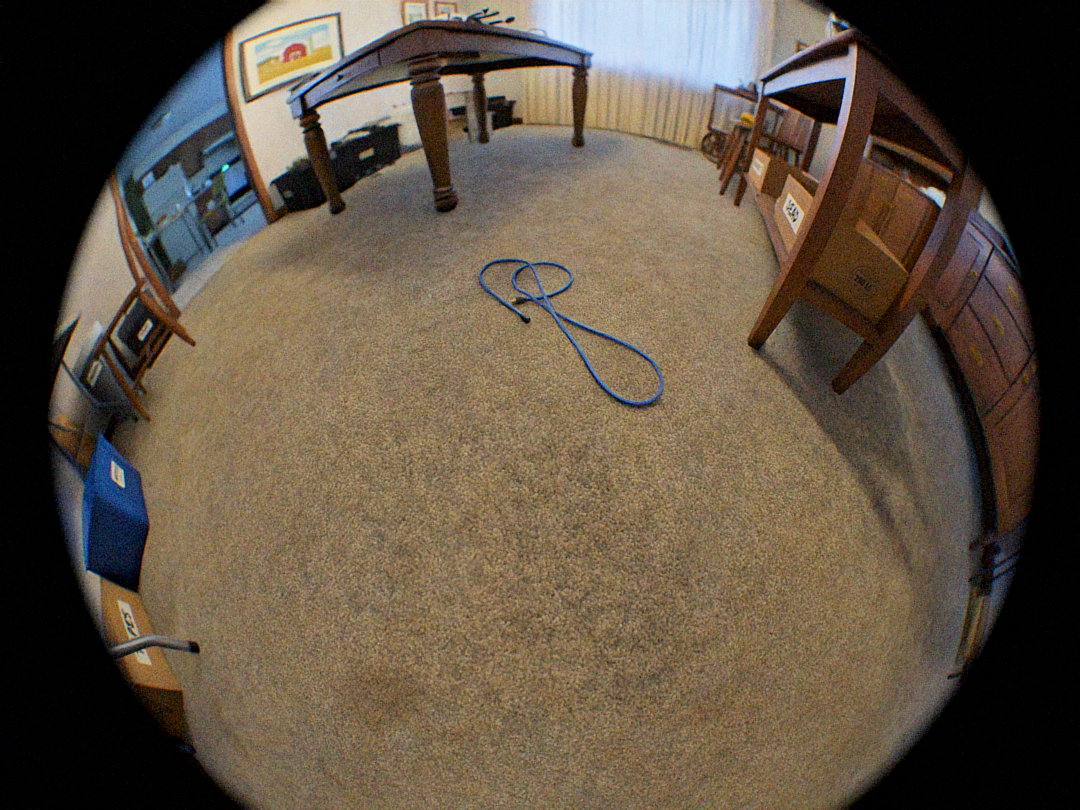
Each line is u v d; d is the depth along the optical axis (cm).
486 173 120.9
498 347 57.1
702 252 78.3
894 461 41.2
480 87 131.0
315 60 62.2
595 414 49.4
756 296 68.2
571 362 54.8
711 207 102.7
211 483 41.1
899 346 64.1
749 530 38.6
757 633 30.1
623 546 38.7
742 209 107.4
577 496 42.5
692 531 39.2
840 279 36.6
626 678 29.1
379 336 59.9
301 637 29.2
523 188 104.3
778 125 134.8
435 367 54.9
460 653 31.2
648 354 56.1
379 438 47.3
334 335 61.5
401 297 66.7
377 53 37.0
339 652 29.2
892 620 22.7
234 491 40.7
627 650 31.3
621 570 37.0
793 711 20.6
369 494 42.5
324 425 48.8
